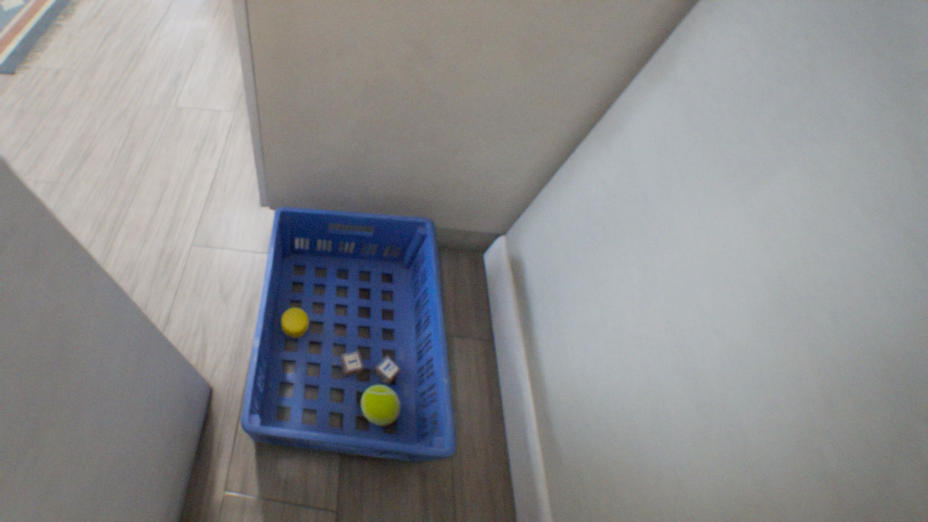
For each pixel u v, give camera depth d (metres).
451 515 0.635
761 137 0.342
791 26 0.329
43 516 0.293
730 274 0.355
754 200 0.342
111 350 0.364
